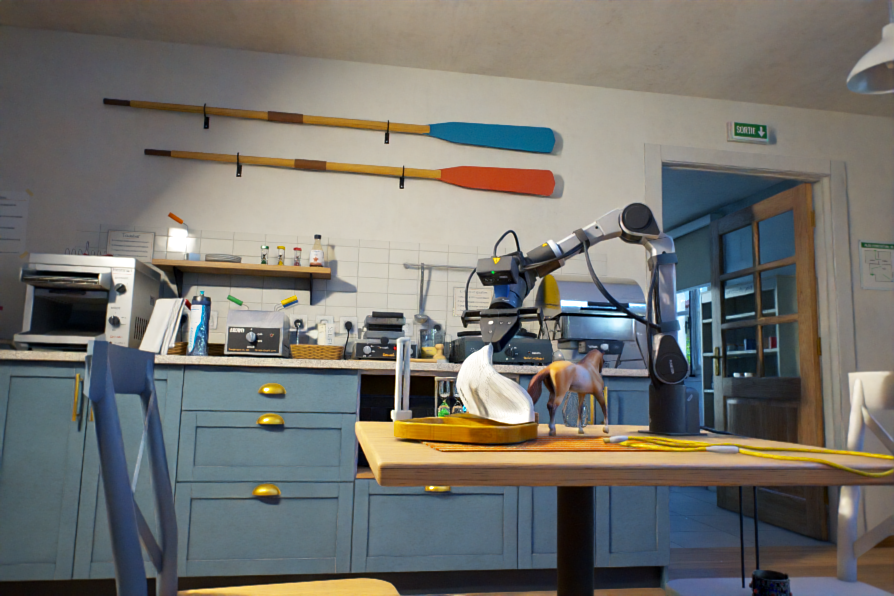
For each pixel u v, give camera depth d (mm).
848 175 3835
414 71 3460
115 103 3123
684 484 757
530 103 3550
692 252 6256
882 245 3809
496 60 3362
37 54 3147
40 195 3073
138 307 2727
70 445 2390
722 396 4661
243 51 3318
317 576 2535
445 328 3314
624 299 2952
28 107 3111
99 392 813
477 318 1220
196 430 2476
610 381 2768
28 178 3073
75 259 2615
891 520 1249
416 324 3292
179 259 3137
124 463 826
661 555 2714
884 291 3781
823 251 3805
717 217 5919
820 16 2896
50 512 2359
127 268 2648
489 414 1139
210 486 2453
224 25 3091
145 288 2815
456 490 2605
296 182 3283
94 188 3117
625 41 3146
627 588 2734
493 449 840
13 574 2309
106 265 2632
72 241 3072
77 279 2507
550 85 3583
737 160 3709
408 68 3456
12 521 2336
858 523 3564
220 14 2998
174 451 2447
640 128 3643
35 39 3154
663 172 5046
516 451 838
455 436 896
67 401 2413
